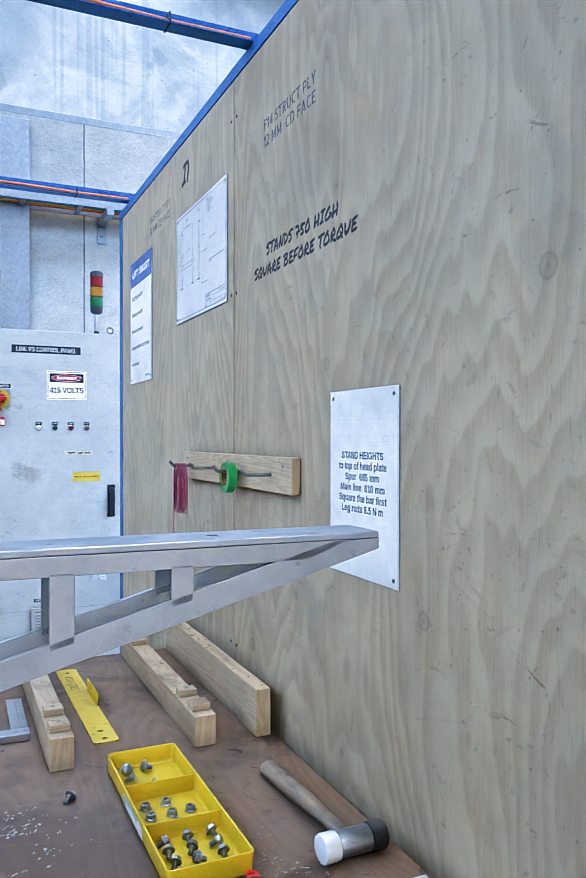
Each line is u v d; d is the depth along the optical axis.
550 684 0.827
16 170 4.144
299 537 0.415
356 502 1.212
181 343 2.120
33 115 4.259
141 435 2.557
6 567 0.354
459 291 0.972
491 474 0.916
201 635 1.854
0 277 4.116
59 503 3.915
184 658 1.896
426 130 1.037
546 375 0.831
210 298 1.876
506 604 0.892
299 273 1.411
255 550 0.405
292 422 1.442
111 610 0.406
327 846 1.011
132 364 2.663
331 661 1.298
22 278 4.162
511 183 0.882
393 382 1.116
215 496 1.856
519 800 0.872
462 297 0.966
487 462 0.922
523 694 0.866
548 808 0.830
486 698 0.925
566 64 0.803
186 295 2.063
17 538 3.832
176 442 2.169
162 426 2.309
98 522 3.997
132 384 2.679
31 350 3.852
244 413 1.674
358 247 1.209
